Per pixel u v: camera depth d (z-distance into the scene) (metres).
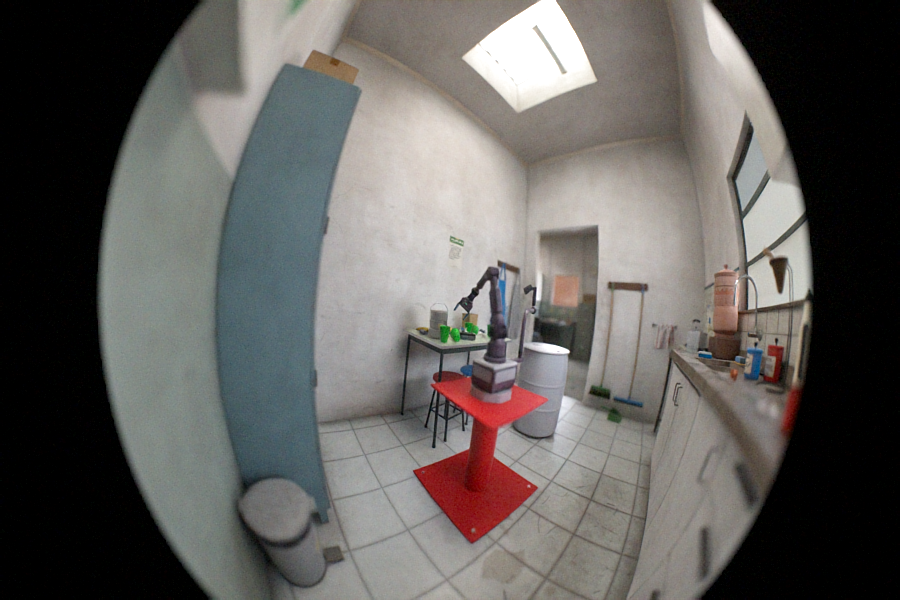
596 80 1.355
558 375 1.647
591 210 2.446
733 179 0.463
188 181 0.162
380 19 1.059
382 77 1.542
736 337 0.522
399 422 1.728
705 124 0.602
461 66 1.645
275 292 0.553
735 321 0.507
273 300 0.549
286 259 0.573
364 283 1.668
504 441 1.615
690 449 0.364
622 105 1.471
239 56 0.093
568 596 0.325
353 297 1.611
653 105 1.210
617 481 0.951
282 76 0.428
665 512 0.330
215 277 0.388
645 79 0.997
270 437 0.511
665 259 1.664
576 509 0.827
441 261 2.188
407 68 1.676
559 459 1.334
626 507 0.702
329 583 0.328
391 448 1.359
